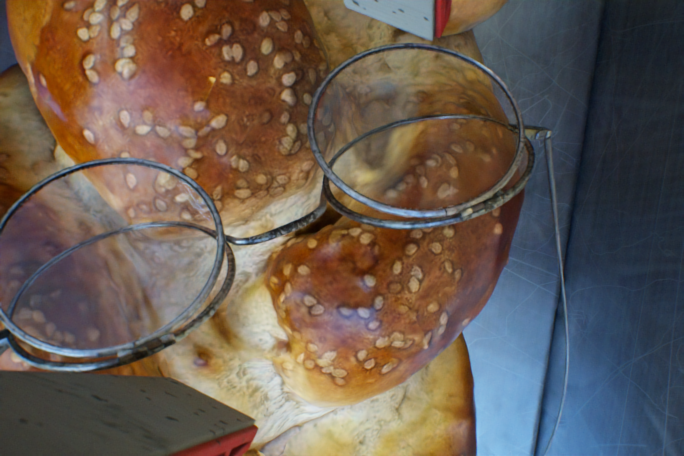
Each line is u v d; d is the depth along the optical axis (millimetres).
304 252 172
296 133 165
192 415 131
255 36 160
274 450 200
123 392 124
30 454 78
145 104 157
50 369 133
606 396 250
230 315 182
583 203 270
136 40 155
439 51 163
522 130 153
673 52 241
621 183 255
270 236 152
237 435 139
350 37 192
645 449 233
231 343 180
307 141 168
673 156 236
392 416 204
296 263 172
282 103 163
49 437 86
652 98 246
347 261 169
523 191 198
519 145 152
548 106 265
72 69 159
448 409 210
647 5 253
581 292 266
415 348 176
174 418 123
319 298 170
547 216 269
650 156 244
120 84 156
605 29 270
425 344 176
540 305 271
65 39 159
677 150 235
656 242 238
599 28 269
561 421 268
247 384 183
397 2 151
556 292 273
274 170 167
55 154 180
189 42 155
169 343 133
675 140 236
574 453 260
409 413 206
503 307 266
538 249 269
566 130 268
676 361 226
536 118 264
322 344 172
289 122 164
